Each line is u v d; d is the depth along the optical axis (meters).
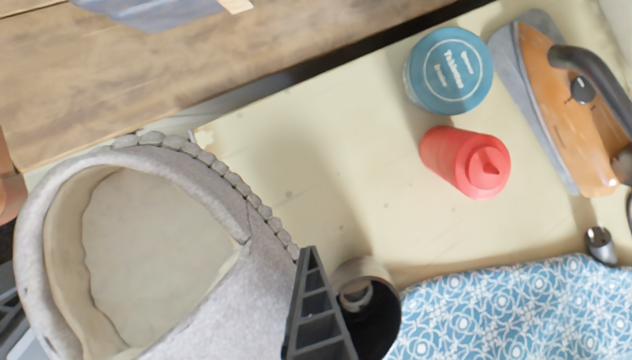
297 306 0.115
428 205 0.453
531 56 0.507
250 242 0.124
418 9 0.529
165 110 0.397
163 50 0.409
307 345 0.112
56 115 0.365
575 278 0.482
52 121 0.363
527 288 0.464
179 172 0.121
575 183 0.522
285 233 0.153
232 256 0.120
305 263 0.131
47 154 0.356
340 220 0.416
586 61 0.433
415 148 0.464
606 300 0.503
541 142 0.518
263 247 0.132
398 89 0.473
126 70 0.393
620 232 0.541
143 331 0.127
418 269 0.433
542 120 0.515
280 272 0.133
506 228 0.482
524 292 0.463
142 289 0.131
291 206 0.402
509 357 0.431
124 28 0.401
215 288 0.110
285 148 0.413
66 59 0.378
